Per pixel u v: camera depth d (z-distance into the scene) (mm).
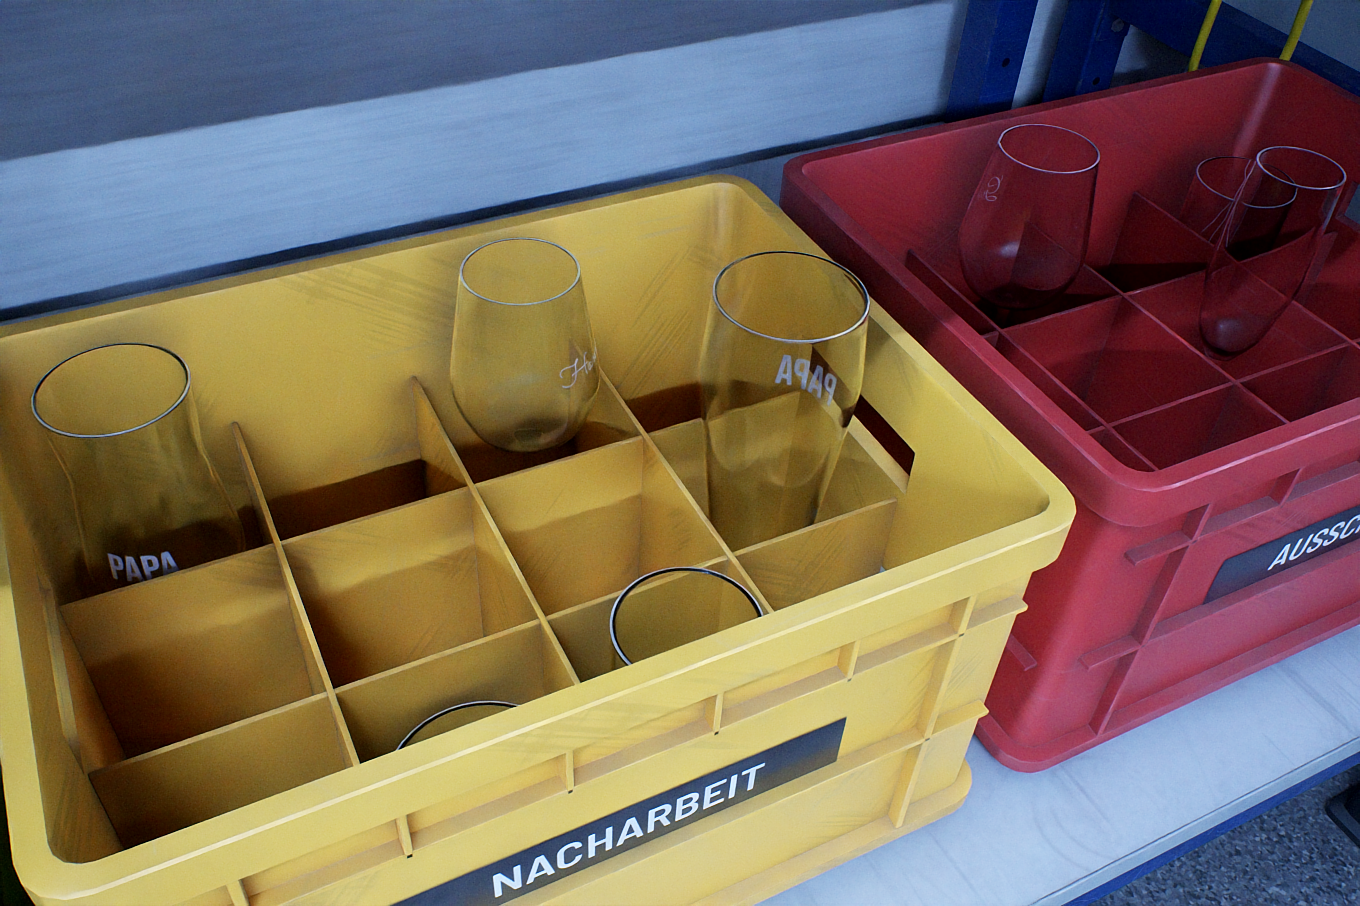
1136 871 663
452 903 466
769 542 579
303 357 617
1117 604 572
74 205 909
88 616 538
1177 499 512
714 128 1132
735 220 677
